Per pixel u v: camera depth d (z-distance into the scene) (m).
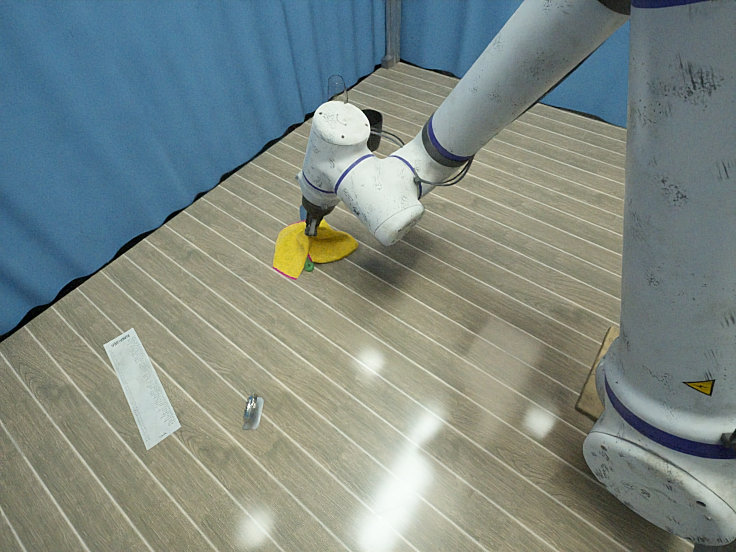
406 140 1.240
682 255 0.287
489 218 1.018
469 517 0.627
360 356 0.805
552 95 1.288
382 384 0.767
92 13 0.741
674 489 0.415
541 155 1.160
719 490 0.394
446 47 1.426
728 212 0.251
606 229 0.974
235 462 0.696
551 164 1.133
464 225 1.008
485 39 1.314
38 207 0.816
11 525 0.656
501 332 0.820
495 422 0.712
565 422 0.706
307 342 0.831
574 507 0.628
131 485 0.682
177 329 0.868
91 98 0.809
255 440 0.716
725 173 0.239
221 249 1.004
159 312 0.897
